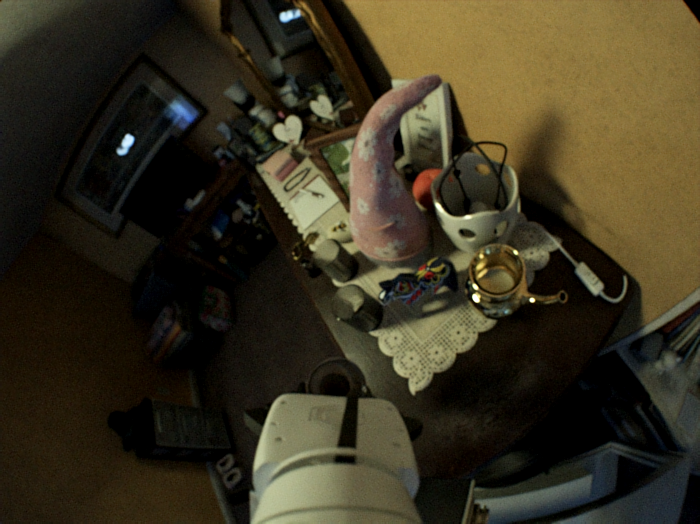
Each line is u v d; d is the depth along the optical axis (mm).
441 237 439
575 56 109
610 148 152
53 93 391
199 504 994
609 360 477
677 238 99
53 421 550
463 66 268
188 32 1006
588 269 253
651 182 114
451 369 331
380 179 289
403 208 337
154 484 872
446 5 180
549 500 352
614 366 413
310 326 1522
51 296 1003
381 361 397
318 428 133
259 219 1900
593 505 148
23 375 498
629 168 139
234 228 1933
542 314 286
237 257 2011
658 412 183
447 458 268
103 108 990
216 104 1513
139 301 1696
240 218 1889
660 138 72
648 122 77
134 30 635
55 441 480
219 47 1143
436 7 194
